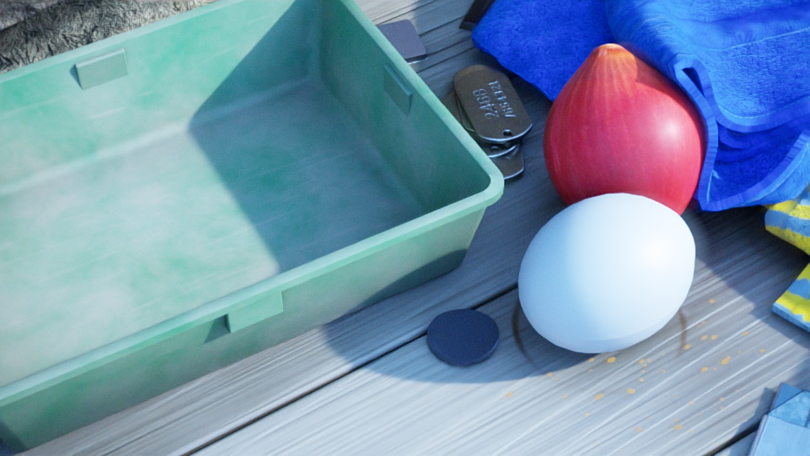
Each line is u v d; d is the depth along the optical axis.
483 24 0.780
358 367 0.656
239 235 0.705
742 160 0.706
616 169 0.656
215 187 0.727
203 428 0.632
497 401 0.639
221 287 0.683
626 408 0.635
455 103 0.756
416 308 0.675
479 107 0.746
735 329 0.663
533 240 0.640
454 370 0.651
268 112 0.762
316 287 0.635
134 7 0.876
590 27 0.762
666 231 0.627
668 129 0.657
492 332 0.660
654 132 0.655
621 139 0.654
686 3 0.738
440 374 0.649
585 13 0.767
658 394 0.640
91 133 0.735
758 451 0.613
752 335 0.661
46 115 0.719
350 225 0.708
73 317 0.673
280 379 0.649
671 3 0.733
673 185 0.663
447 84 0.777
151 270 0.691
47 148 0.728
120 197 0.723
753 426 0.630
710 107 0.676
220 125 0.757
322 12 0.756
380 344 0.661
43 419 0.609
